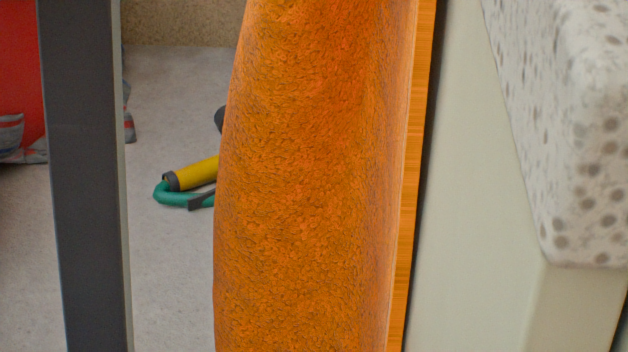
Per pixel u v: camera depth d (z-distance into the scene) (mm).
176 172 1516
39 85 1505
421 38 283
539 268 190
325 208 389
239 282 411
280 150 365
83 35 583
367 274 385
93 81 600
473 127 247
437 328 284
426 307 302
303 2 326
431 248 297
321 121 362
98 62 593
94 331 704
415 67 287
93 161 629
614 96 158
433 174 297
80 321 699
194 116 1652
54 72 595
